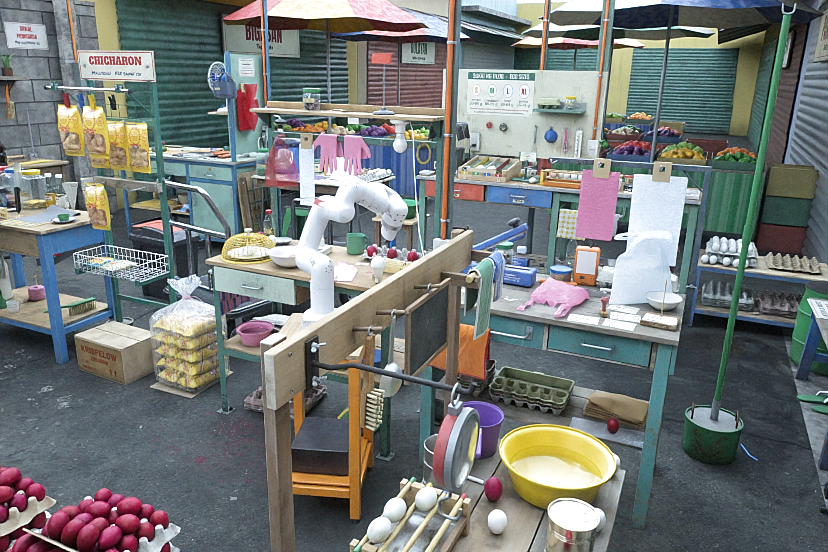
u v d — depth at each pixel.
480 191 4.470
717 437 2.624
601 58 4.315
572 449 1.678
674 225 2.320
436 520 1.473
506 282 2.525
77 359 3.514
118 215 6.929
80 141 3.091
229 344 2.911
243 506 2.359
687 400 3.195
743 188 5.746
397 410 3.048
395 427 2.902
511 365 3.542
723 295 4.120
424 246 4.805
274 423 0.977
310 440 2.332
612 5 4.220
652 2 4.652
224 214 5.457
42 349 3.629
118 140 3.139
